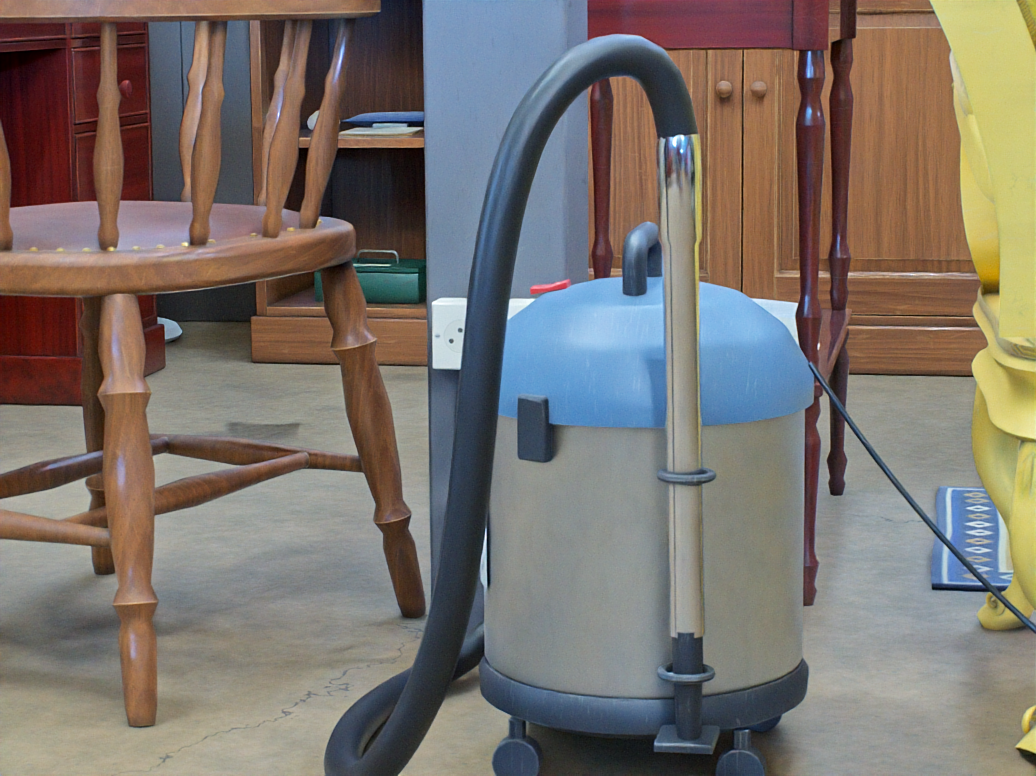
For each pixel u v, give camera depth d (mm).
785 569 2219
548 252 2593
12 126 4266
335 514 3409
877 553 3147
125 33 4504
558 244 2590
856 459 3773
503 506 2218
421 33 5168
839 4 3175
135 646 2423
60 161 4260
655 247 2297
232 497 3529
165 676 2610
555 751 2342
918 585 2978
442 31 2577
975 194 2669
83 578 3049
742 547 2173
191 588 2993
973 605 2880
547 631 2191
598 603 2164
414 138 4686
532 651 2206
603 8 2819
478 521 2025
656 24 2811
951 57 2512
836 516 3369
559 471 2161
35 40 4089
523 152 1988
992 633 2755
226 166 5340
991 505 3404
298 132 2551
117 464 2424
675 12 2805
